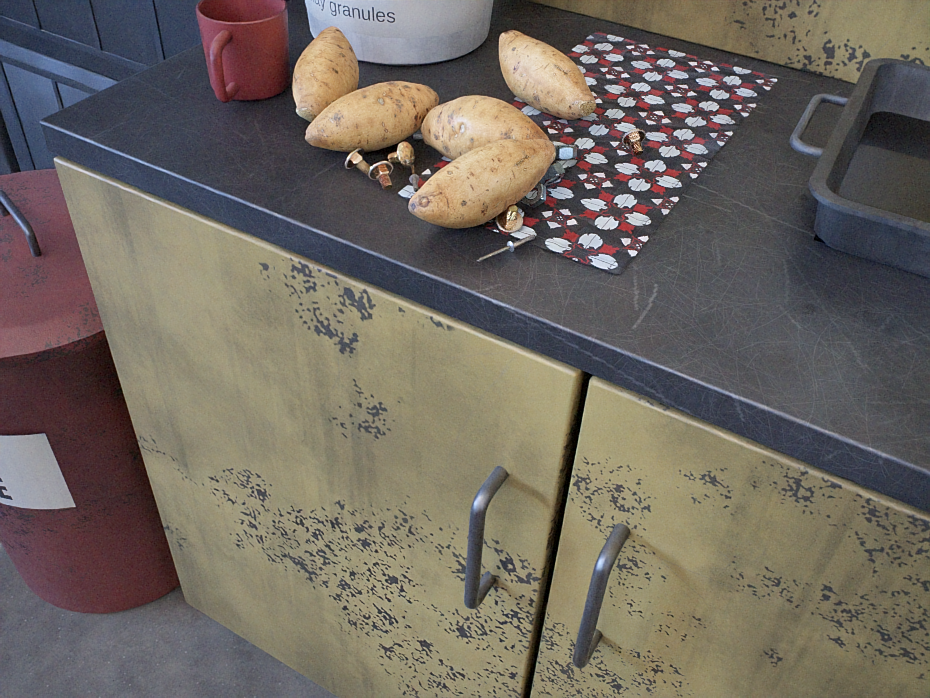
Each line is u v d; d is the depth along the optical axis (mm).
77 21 1206
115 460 1083
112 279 818
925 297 600
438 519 762
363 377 702
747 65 869
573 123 763
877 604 557
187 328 798
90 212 772
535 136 650
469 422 665
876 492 515
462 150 670
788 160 732
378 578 880
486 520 726
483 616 816
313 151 713
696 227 652
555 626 763
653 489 603
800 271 616
